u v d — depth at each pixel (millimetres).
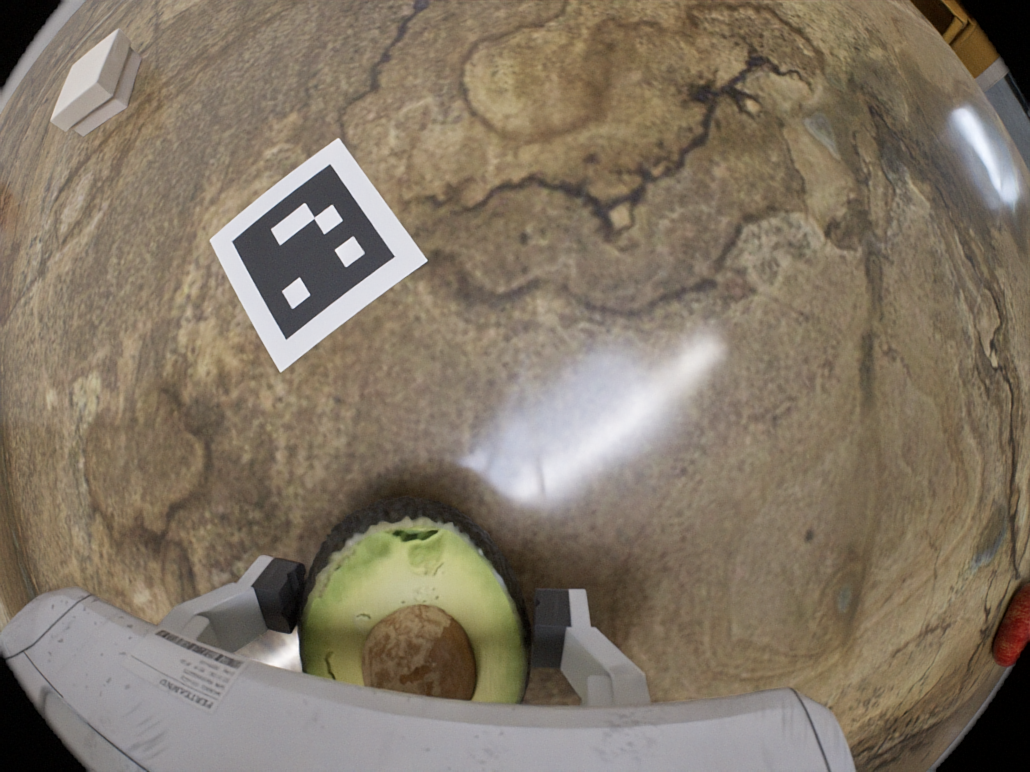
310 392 170
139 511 167
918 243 173
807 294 171
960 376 168
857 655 158
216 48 185
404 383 170
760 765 54
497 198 175
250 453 169
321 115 179
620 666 90
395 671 101
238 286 174
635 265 173
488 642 116
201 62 184
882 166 176
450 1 184
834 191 175
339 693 72
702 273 172
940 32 940
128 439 169
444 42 182
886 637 158
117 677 58
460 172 176
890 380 168
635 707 73
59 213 180
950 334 169
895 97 180
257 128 180
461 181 176
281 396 170
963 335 169
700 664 160
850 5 186
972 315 170
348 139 178
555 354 170
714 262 172
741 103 178
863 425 167
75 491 167
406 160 177
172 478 168
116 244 177
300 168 177
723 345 170
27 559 164
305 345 171
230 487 168
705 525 165
